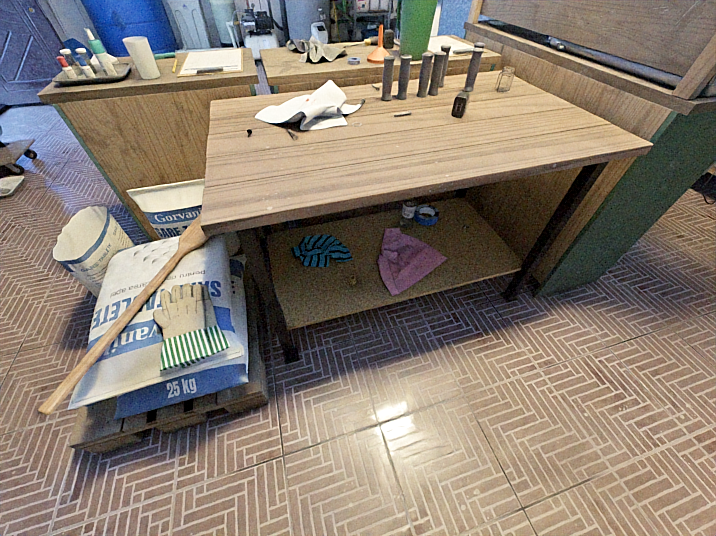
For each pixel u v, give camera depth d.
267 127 0.905
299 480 0.959
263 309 1.399
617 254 1.346
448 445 1.024
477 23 1.460
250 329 1.168
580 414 1.089
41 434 1.050
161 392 0.906
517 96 1.074
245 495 0.934
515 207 1.431
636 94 0.878
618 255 1.357
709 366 1.208
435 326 1.335
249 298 1.268
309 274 1.273
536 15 1.156
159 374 0.797
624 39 0.903
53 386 1.162
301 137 0.857
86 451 1.015
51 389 1.155
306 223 1.603
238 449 1.018
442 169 0.738
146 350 0.778
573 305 1.409
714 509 0.908
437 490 0.941
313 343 1.282
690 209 1.897
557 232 1.108
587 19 0.988
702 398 1.125
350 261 1.323
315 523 0.889
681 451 1.010
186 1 3.642
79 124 1.014
